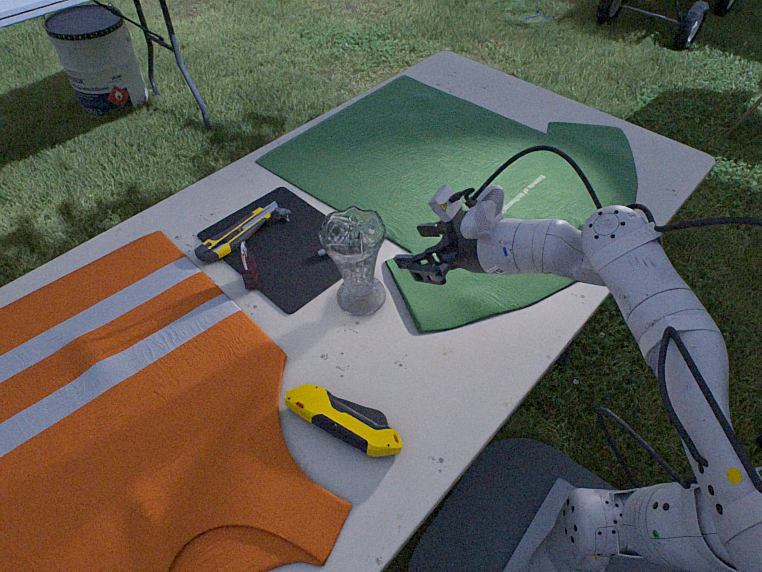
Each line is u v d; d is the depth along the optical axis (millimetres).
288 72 2858
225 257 940
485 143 1181
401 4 3505
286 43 3069
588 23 3310
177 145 2372
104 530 632
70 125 2483
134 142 2396
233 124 2474
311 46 3071
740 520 402
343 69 2891
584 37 3144
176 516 642
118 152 2351
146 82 2743
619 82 2813
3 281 1848
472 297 879
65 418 726
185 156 2329
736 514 407
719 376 466
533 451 1178
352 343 825
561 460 1165
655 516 573
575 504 781
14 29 3140
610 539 750
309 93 2735
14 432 712
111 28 2340
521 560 1022
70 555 613
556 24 3306
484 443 721
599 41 3097
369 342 827
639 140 1206
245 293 889
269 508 651
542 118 1261
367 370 794
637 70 2874
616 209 580
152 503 648
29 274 911
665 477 1428
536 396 1566
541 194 1066
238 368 783
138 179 2245
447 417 745
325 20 3360
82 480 671
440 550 1041
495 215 693
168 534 624
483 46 3139
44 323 832
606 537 751
